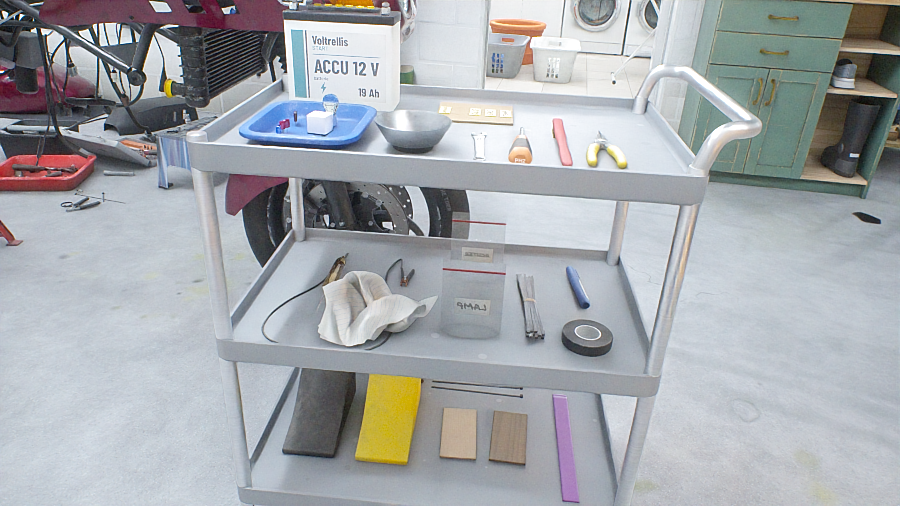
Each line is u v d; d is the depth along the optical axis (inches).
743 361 70.81
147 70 150.68
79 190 105.27
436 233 68.95
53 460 53.90
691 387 66.31
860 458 58.11
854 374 69.52
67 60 70.65
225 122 37.40
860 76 122.50
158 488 51.73
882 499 53.89
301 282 46.30
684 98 130.69
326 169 32.69
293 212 51.10
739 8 107.74
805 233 103.01
